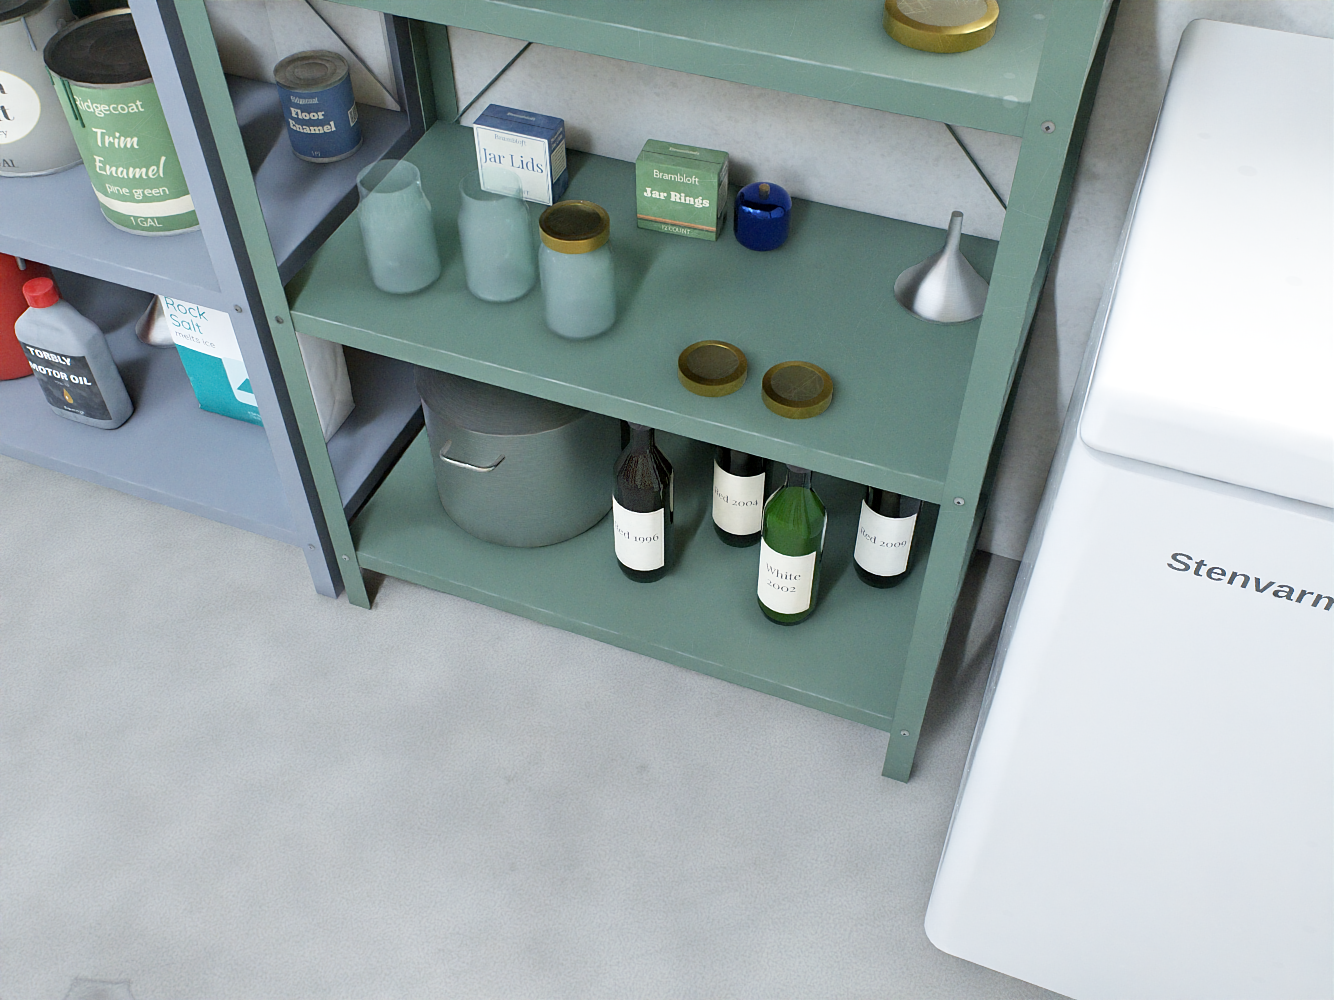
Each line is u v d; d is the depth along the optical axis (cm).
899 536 159.9
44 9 150.0
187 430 187.8
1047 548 97.7
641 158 146.4
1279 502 86.1
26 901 152.8
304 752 165.8
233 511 177.2
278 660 175.4
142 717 169.5
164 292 148.8
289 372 150.3
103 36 145.4
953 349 138.2
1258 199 97.7
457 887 153.5
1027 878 127.1
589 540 173.5
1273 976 123.2
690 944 148.7
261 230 135.3
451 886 153.6
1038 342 159.4
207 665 174.9
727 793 161.6
